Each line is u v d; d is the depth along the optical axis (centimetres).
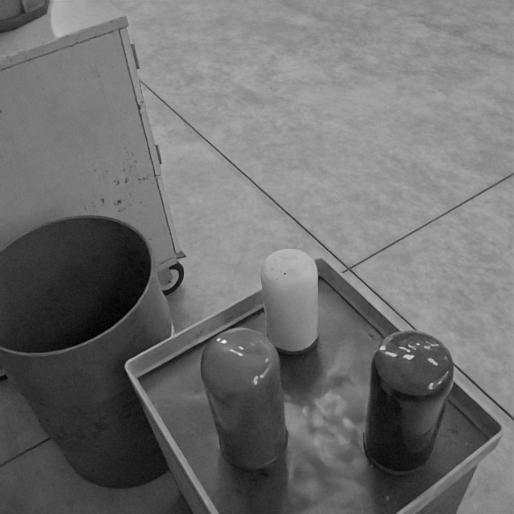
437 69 266.4
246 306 109.8
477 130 229.5
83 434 118.9
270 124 244.1
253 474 88.3
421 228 192.4
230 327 108.9
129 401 115.8
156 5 348.8
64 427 117.9
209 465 89.9
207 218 204.8
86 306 142.5
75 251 130.3
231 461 89.2
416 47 283.3
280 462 89.3
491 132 227.8
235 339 78.1
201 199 212.5
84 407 111.1
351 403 95.5
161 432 92.7
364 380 98.4
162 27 324.5
